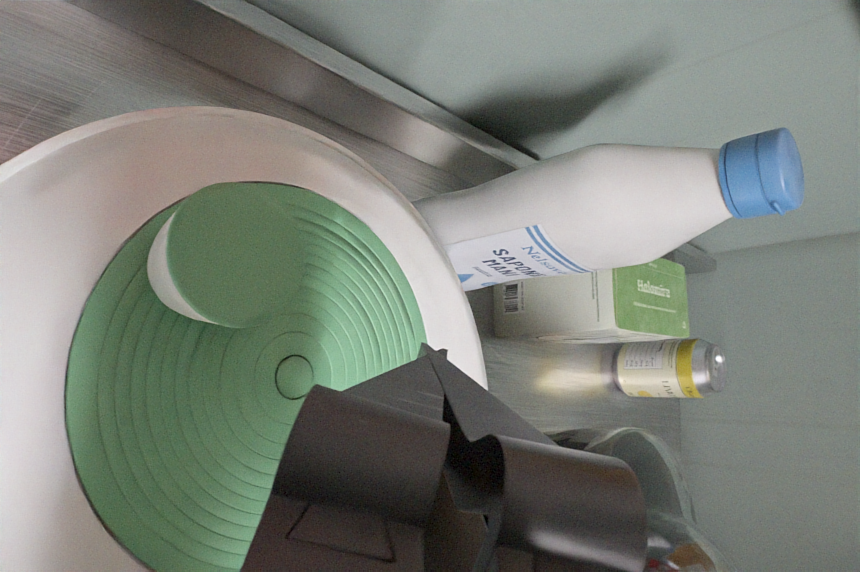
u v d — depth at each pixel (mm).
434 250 279
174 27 356
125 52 359
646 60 420
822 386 751
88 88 342
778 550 753
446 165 534
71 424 168
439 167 539
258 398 206
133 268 184
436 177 542
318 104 438
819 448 741
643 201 310
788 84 440
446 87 469
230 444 198
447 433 76
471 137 489
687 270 849
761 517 773
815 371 759
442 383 117
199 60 389
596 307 495
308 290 226
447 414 107
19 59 320
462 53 424
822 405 747
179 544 185
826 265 772
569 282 517
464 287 451
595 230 328
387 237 261
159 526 181
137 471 178
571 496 75
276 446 209
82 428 170
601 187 315
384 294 254
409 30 401
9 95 315
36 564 161
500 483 75
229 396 199
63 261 174
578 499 75
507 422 105
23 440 162
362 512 71
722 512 807
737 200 291
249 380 205
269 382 210
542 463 77
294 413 215
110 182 187
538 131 533
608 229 326
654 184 306
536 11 376
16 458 161
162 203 194
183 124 216
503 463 76
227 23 349
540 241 353
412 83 466
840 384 738
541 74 445
